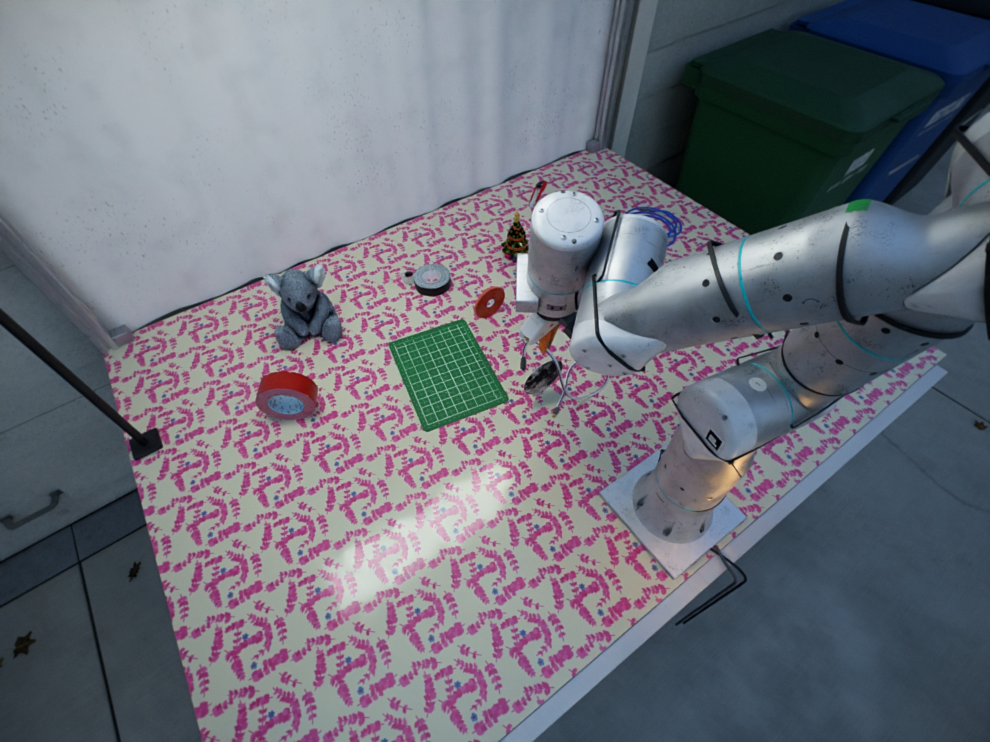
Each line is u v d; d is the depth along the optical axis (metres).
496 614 0.910
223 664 0.868
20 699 1.497
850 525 1.778
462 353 1.290
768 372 0.698
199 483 1.081
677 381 1.227
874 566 1.690
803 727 1.423
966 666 1.507
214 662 0.871
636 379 1.233
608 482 1.066
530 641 0.882
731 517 1.001
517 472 1.084
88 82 0.984
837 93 1.616
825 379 0.607
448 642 0.883
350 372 1.262
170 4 0.977
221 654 0.878
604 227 0.694
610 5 1.553
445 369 1.258
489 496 1.051
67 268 1.172
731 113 1.833
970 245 0.367
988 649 1.534
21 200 1.041
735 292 0.489
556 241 0.643
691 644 1.556
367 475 1.085
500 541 0.992
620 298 0.598
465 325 1.351
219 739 0.803
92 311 1.272
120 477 1.814
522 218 1.647
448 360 1.276
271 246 1.433
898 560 1.701
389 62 1.290
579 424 1.156
